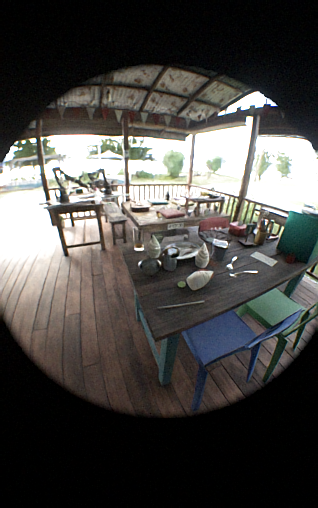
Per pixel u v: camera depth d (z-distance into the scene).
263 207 2.063
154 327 0.525
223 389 0.864
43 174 2.735
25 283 1.624
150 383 0.905
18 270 1.812
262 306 1.000
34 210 4.225
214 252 0.909
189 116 3.468
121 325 1.291
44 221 3.428
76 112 2.465
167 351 0.674
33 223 3.298
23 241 2.518
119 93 2.463
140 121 3.016
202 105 3.016
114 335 1.232
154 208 3.129
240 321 0.900
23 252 2.203
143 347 1.130
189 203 3.426
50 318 1.274
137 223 2.377
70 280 1.747
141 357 1.061
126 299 1.554
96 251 2.355
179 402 0.803
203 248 0.820
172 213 2.639
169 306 0.604
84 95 2.314
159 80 2.066
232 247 1.084
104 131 2.872
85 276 1.829
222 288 0.712
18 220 3.458
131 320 1.341
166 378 0.848
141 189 8.043
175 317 0.566
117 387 0.866
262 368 0.964
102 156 11.178
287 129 1.731
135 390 0.860
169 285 0.718
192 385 0.899
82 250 2.361
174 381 0.923
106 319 1.332
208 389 0.871
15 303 1.350
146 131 3.968
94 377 0.904
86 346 1.096
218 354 0.716
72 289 1.623
